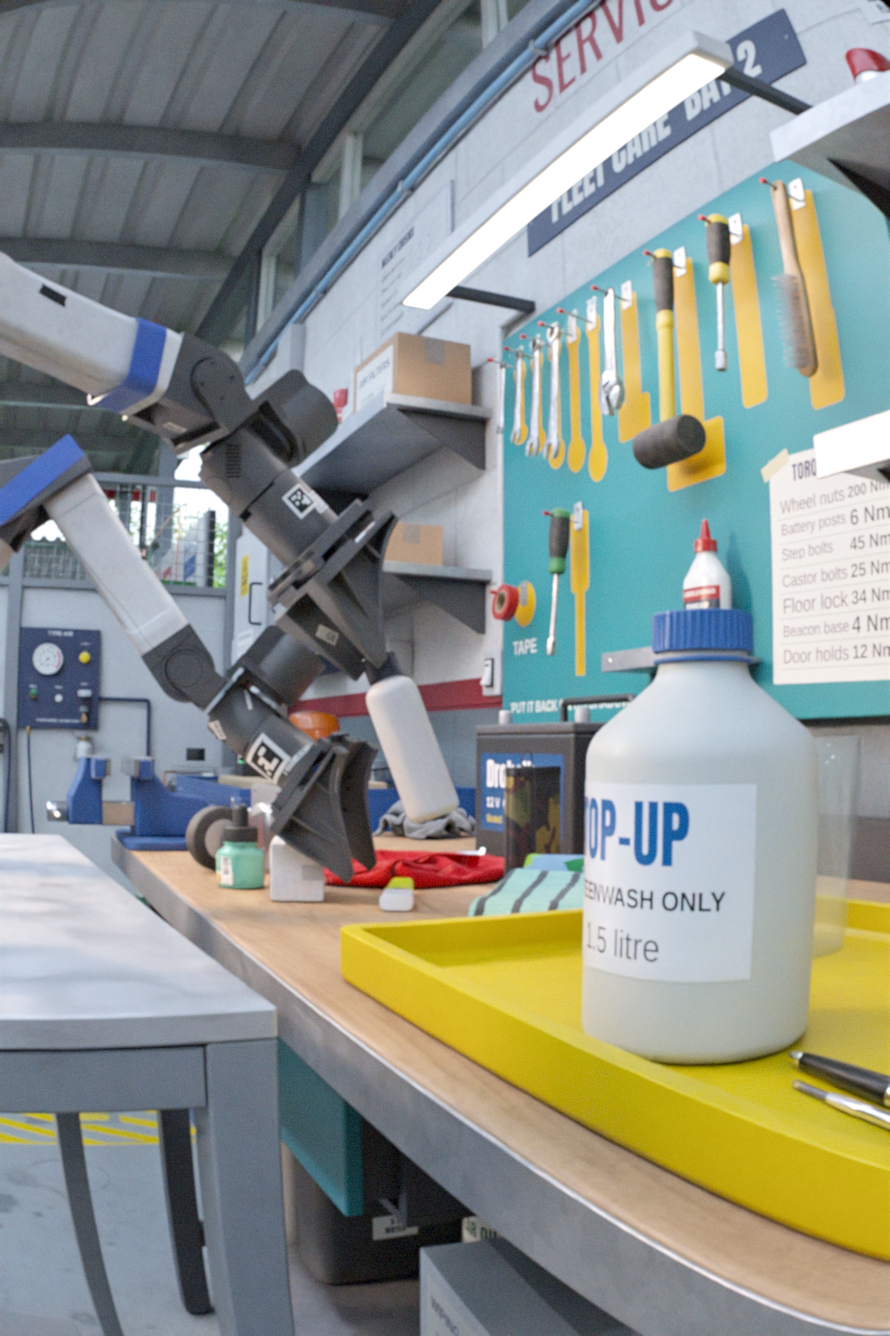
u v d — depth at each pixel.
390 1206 0.702
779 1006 0.417
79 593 3.644
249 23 2.845
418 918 0.879
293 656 0.987
